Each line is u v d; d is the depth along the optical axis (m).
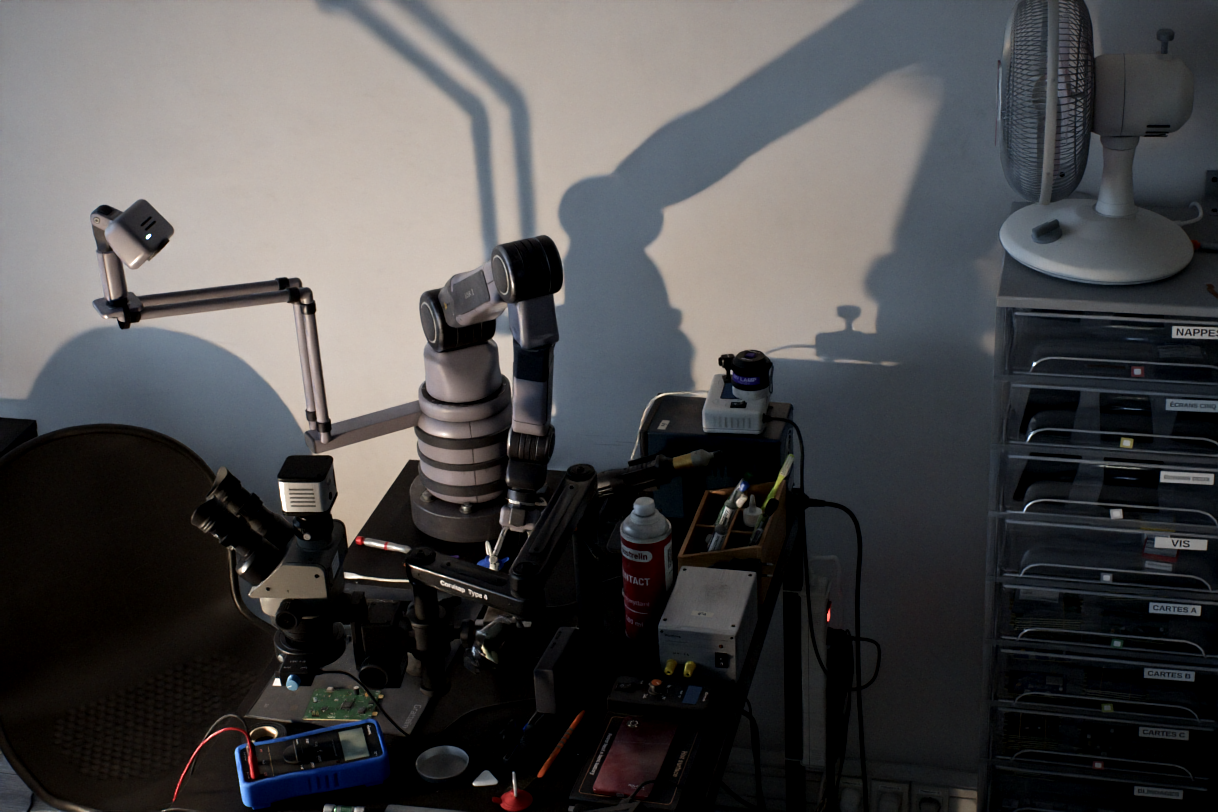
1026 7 2.731
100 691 3.143
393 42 3.125
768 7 2.948
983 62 2.904
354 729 2.550
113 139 3.332
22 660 3.098
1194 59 2.826
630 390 3.300
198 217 3.359
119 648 3.193
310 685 2.528
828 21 2.934
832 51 2.953
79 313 3.510
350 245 3.309
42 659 3.122
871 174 3.025
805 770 3.510
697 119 3.055
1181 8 2.799
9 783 3.770
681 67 3.024
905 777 3.467
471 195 3.211
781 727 3.532
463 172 3.196
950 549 3.283
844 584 3.365
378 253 3.303
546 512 2.541
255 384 3.483
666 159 3.098
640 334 3.248
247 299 2.799
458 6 3.070
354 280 3.338
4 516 3.075
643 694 2.605
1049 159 2.567
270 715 2.652
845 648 3.237
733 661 2.632
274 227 3.330
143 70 3.259
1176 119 2.613
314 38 3.156
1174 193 2.920
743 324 3.193
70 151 3.364
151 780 2.916
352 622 2.557
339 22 3.132
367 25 3.123
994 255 3.034
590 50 3.048
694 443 2.985
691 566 2.774
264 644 3.209
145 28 3.223
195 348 3.481
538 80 3.092
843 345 3.165
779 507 2.923
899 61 2.935
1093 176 2.939
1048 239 2.688
